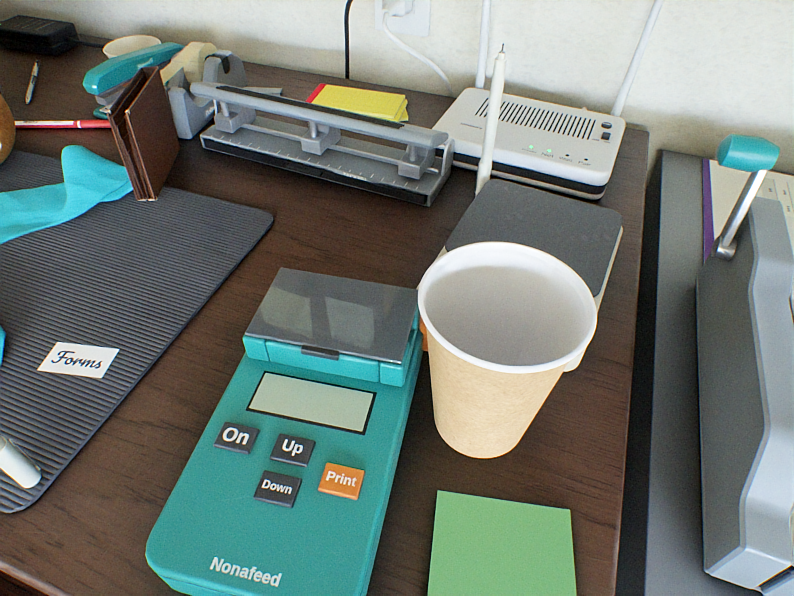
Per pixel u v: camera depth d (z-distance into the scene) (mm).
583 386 367
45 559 287
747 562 272
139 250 459
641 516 336
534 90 653
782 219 374
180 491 280
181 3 747
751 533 269
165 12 767
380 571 284
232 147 562
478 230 436
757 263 346
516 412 279
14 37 760
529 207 458
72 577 281
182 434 340
